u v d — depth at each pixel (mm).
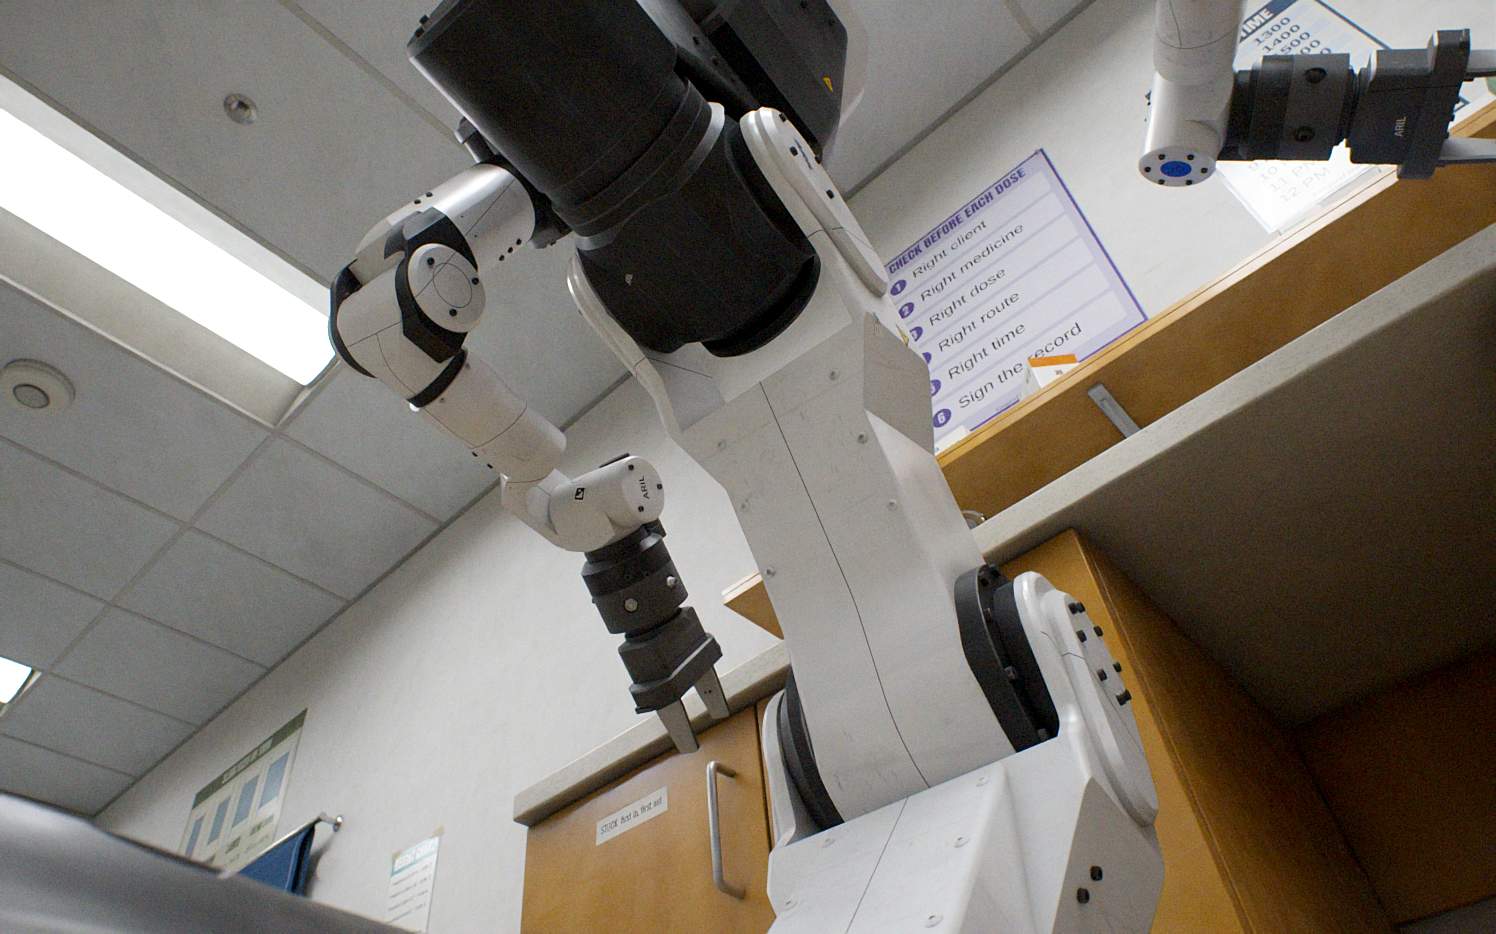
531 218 952
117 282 2791
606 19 543
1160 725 769
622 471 914
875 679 529
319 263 2705
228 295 2779
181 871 147
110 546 3445
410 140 2474
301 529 3452
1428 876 1056
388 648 3332
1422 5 1673
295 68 2325
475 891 2298
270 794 3419
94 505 3297
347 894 2706
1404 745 1132
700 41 636
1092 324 1836
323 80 2350
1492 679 1104
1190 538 939
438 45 522
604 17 542
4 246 2647
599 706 2321
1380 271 1372
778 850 522
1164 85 870
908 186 2512
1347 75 793
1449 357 796
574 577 2699
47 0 2175
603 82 544
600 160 565
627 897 1068
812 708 545
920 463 619
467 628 2995
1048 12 2363
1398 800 1109
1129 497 890
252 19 2238
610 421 3015
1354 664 1128
